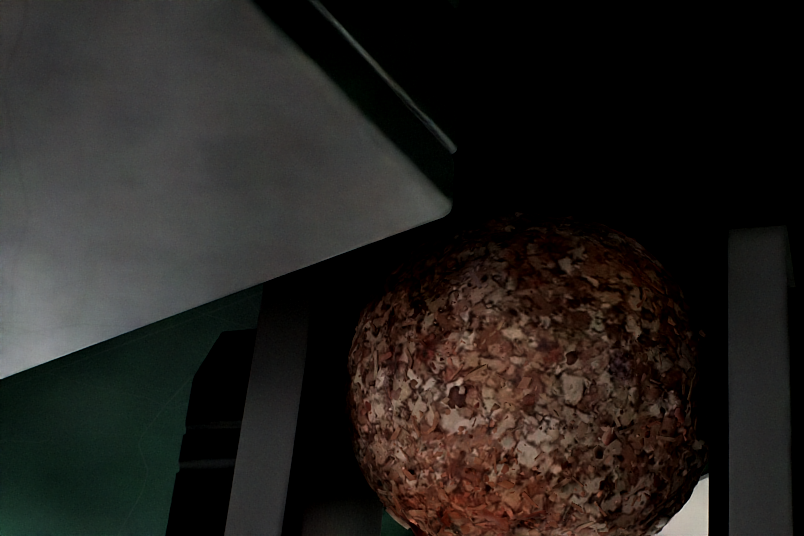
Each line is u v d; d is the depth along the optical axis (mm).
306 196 148
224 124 141
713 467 165
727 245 178
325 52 138
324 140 142
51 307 160
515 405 168
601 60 170
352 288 191
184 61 136
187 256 154
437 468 171
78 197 148
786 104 173
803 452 169
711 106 174
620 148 179
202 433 183
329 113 140
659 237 190
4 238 152
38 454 225
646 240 190
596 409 169
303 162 144
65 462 226
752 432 166
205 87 138
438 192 148
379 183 146
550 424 168
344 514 183
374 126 142
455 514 172
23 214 150
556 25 166
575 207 186
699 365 174
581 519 172
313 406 177
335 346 184
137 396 215
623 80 172
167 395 214
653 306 172
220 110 140
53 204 149
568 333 168
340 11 142
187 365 210
